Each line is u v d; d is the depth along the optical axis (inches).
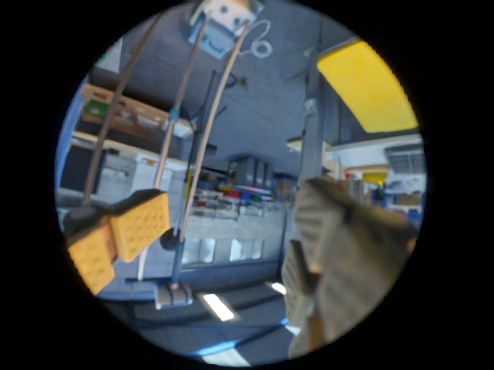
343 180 137.37
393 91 16.36
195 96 71.87
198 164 22.67
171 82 63.74
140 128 88.94
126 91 72.52
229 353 143.64
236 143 122.36
